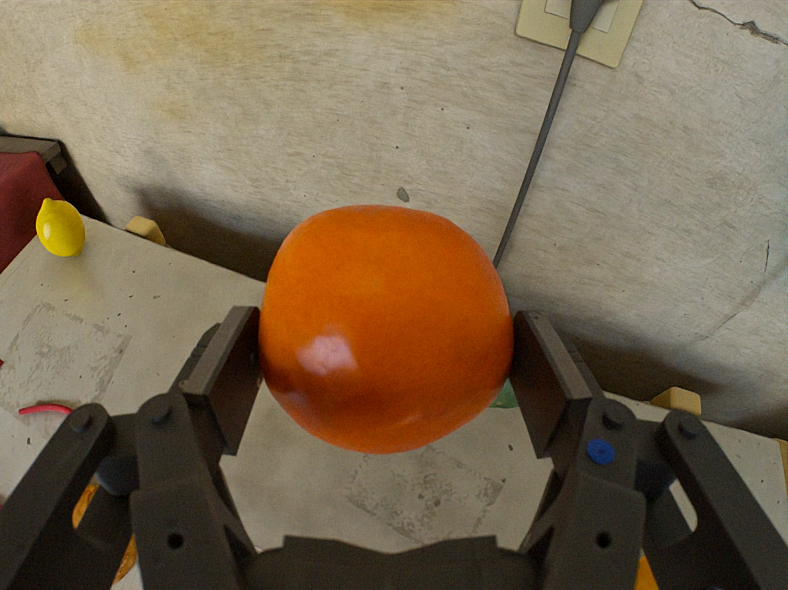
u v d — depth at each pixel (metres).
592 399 0.070
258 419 0.254
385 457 0.245
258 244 0.504
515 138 0.258
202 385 0.066
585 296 0.366
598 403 0.063
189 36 0.253
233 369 0.078
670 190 0.231
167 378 0.264
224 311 0.307
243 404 0.083
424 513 0.222
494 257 0.342
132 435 0.056
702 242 0.250
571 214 0.294
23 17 0.245
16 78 0.343
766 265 0.228
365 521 0.217
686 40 0.143
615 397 0.279
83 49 0.280
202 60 0.274
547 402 0.075
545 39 0.182
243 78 0.284
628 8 0.143
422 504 0.226
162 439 0.051
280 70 0.269
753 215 0.204
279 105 0.301
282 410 0.260
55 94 0.356
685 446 0.050
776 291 0.240
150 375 0.263
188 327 0.294
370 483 0.233
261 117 0.318
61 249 0.297
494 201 0.316
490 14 0.186
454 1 0.186
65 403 0.233
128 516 0.053
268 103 0.302
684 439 0.052
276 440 0.246
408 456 0.247
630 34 0.155
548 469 0.242
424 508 0.224
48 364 0.251
